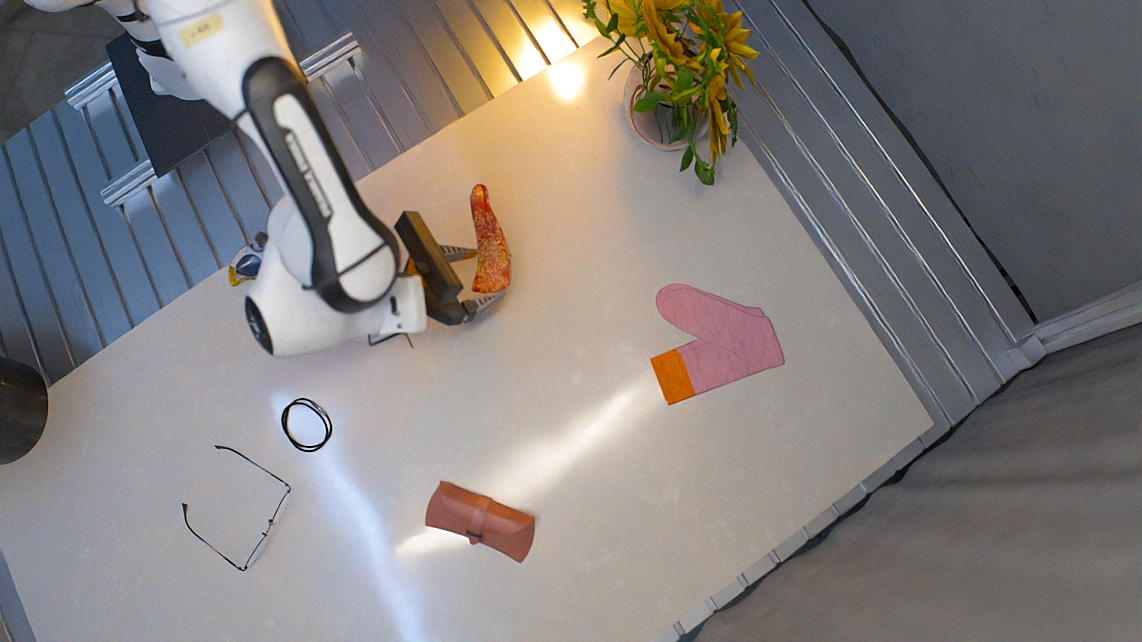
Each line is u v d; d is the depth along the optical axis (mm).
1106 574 432
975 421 1001
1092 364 852
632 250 1088
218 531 987
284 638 958
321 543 987
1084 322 926
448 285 827
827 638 661
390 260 714
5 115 1908
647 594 980
